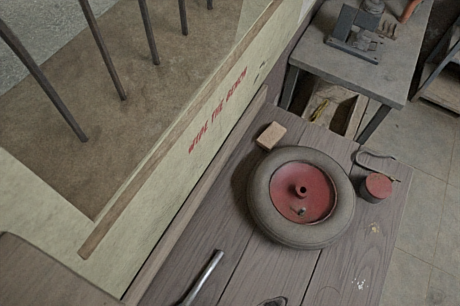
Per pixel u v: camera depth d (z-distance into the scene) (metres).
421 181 2.082
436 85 2.375
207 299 0.841
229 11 0.770
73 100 0.596
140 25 0.716
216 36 0.720
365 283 0.898
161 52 0.678
